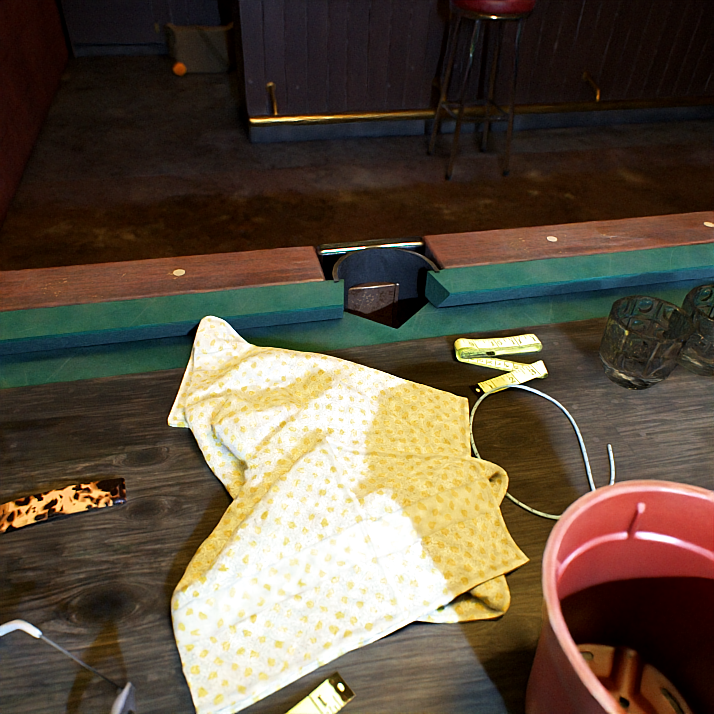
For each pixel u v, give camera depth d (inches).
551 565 13.01
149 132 126.95
